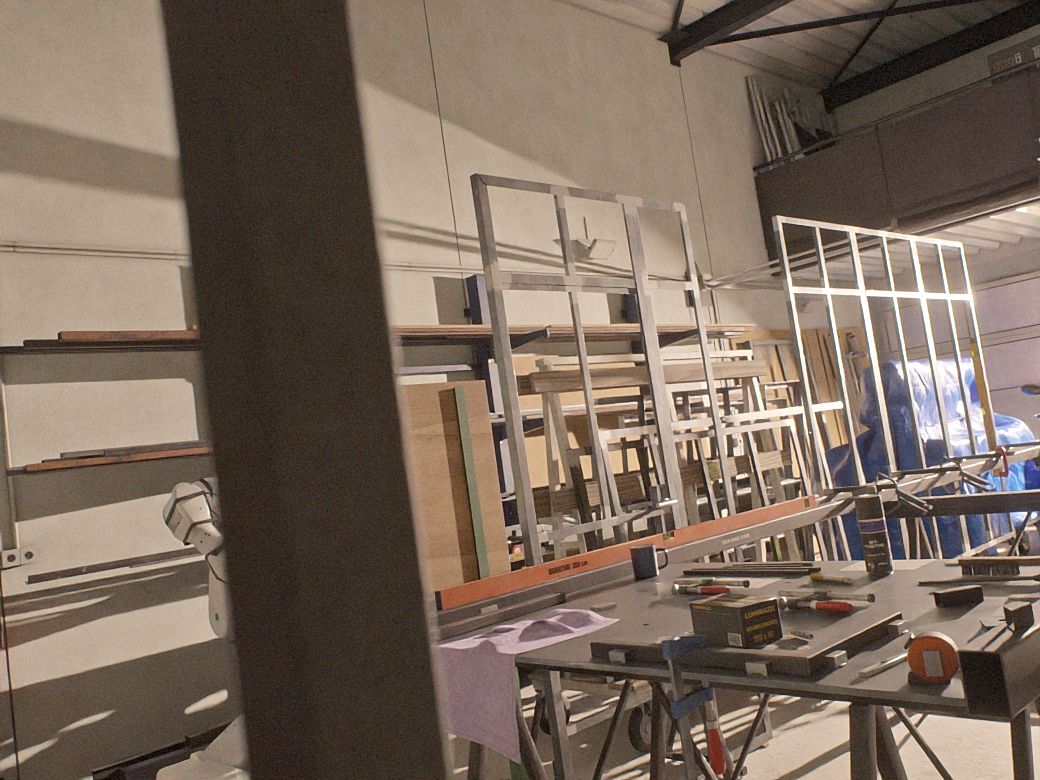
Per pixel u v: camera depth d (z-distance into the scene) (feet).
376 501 0.660
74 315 15.235
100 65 16.195
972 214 21.668
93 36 16.191
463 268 21.146
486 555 9.619
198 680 15.673
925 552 13.751
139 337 14.077
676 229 27.179
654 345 12.135
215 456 0.684
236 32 0.643
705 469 15.464
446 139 21.508
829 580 7.572
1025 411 30.687
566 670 7.101
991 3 29.417
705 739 11.737
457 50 22.208
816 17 28.833
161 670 15.287
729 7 26.963
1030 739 6.737
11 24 15.282
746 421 17.627
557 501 13.168
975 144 25.424
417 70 21.232
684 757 5.244
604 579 9.390
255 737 0.658
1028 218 27.394
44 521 14.442
